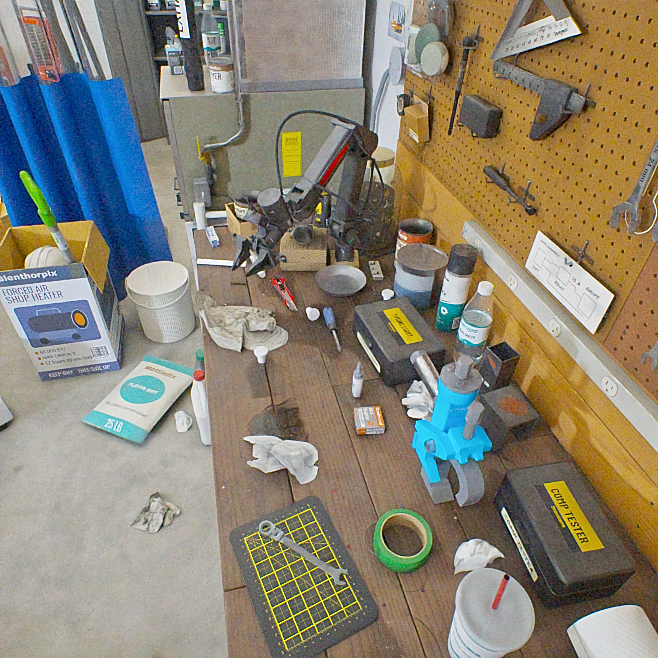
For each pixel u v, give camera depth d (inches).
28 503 75.59
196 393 81.78
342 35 68.26
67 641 61.52
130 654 60.62
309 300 54.93
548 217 38.11
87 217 96.13
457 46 47.47
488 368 42.15
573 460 40.84
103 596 65.64
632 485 33.65
